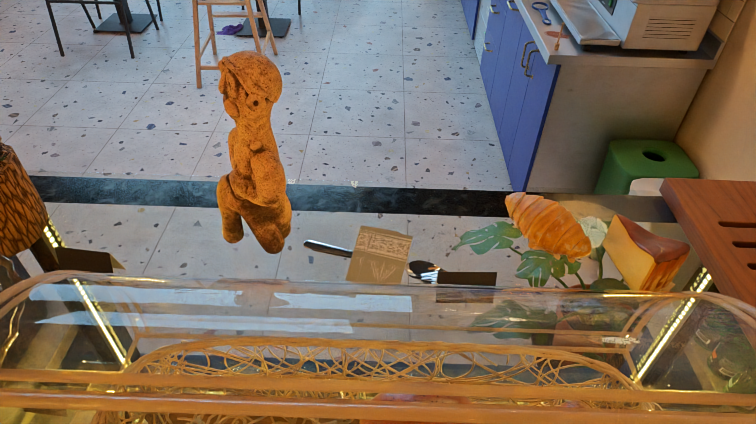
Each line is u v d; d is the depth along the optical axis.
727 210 0.705
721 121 1.932
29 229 0.649
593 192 2.423
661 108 2.112
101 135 3.071
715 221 0.687
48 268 0.872
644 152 2.233
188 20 4.454
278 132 3.141
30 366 0.913
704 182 0.752
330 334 2.038
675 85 2.040
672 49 1.967
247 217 0.628
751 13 1.791
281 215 0.650
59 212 2.545
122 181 0.779
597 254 1.698
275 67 0.544
